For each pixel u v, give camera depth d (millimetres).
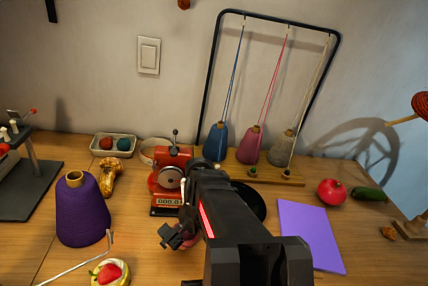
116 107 881
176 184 639
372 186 992
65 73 792
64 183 517
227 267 174
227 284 172
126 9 700
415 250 755
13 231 575
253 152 901
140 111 899
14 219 586
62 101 849
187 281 410
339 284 617
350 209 855
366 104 967
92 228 561
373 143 1096
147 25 730
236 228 224
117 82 826
